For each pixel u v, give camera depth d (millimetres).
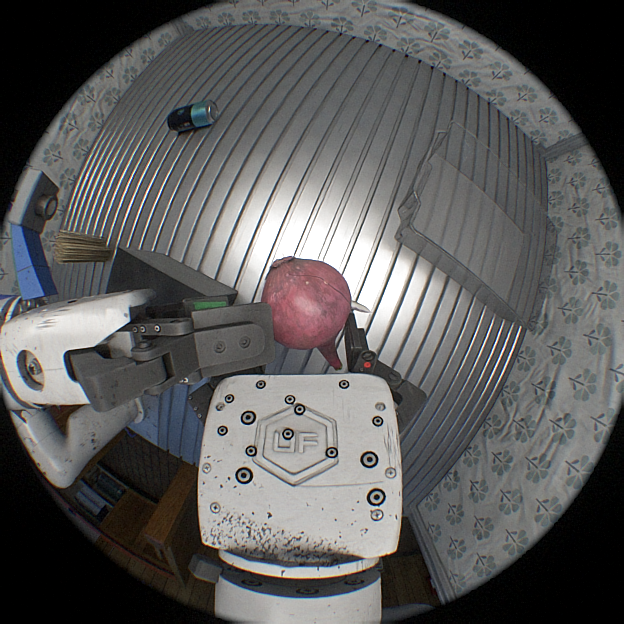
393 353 404
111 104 274
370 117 340
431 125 341
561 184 294
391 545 51
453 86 316
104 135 310
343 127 344
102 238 358
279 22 263
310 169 368
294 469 80
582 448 133
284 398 109
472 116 331
